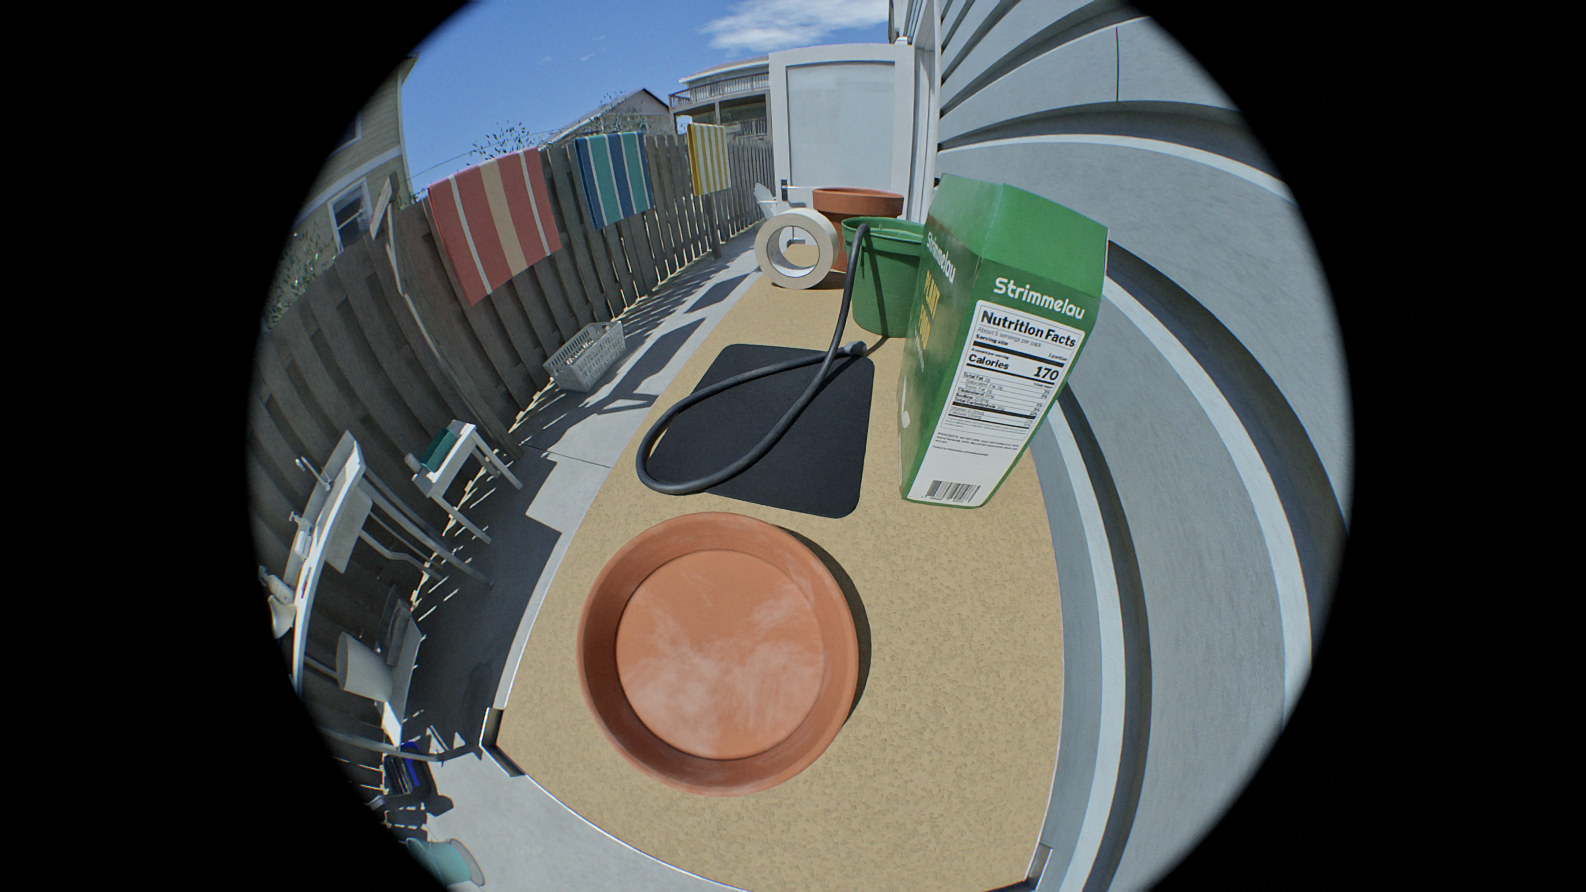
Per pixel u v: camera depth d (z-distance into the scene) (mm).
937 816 81
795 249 599
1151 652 72
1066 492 199
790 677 136
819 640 148
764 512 208
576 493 1386
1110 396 151
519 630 908
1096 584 140
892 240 246
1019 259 83
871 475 224
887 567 180
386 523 682
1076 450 200
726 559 179
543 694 119
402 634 473
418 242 572
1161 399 101
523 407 1780
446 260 826
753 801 96
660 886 293
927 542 189
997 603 158
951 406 140
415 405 884
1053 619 144
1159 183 53
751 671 138
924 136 1084
